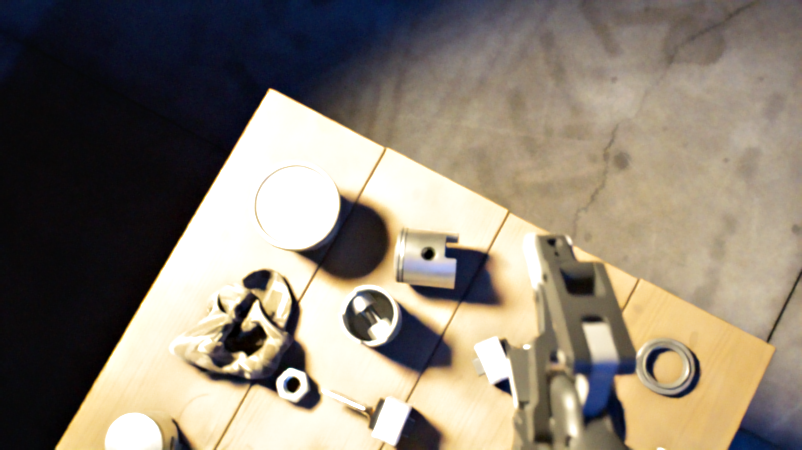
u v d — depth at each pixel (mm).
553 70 1691
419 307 823
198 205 1698
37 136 1755
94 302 1678
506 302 817
